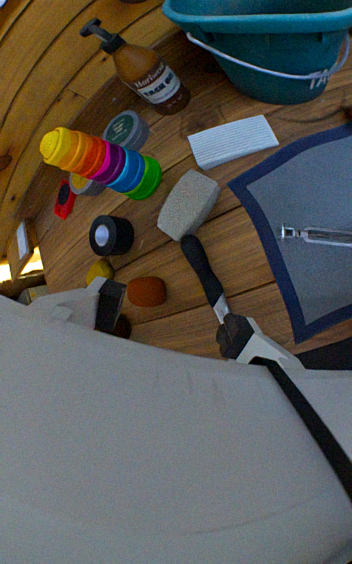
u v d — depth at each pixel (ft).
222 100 0.777
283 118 0.645
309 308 0.744
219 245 0.946
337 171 0.575
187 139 0.934
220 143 0.790
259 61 0.366
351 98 0.395
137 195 1.078
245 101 0.716
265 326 0.871
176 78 0.692
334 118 0.499
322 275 0.698
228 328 0.296
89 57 0.602
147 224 1.153
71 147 0.599
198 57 0.736
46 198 1.761
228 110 0.777
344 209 0.596
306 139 0.614
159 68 0.582
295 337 0.789
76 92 0.836
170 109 0.885
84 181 1.205
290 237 0.729
